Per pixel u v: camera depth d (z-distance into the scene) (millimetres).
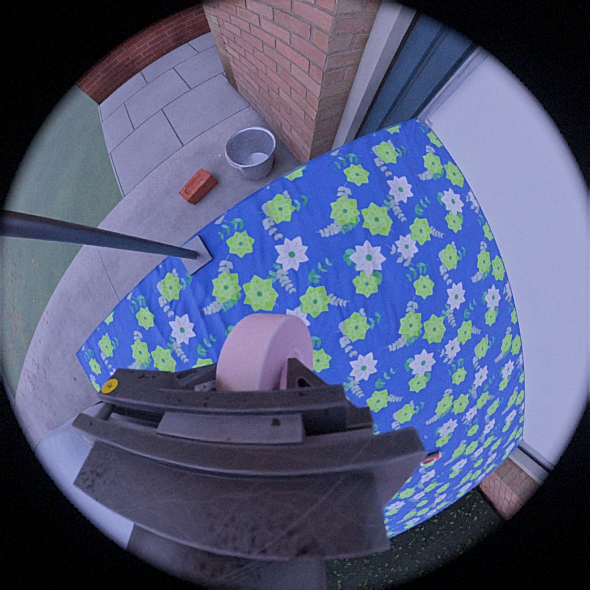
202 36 1054
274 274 416
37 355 1301
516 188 277
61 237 101
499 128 223
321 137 888
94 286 1276
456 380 452
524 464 561
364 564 910
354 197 407
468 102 242
